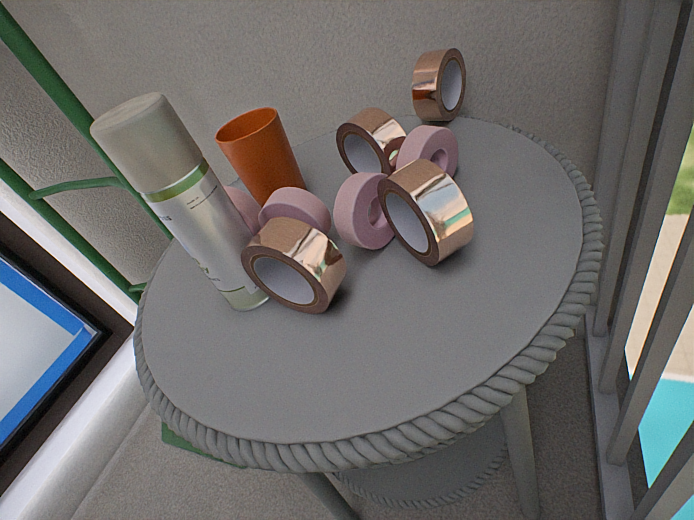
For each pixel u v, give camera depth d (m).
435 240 0.280
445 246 0.286
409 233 0.340
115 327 1.028
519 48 0.505
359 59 0.583
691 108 0.303
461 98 0.502
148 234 1.045
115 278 0.847
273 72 0.646
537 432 0.707
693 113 0.305
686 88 0.294
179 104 0.765
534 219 0.328
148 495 0.860
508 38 0.501
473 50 0.524
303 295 0.331
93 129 0.247
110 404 0.958
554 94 0.530
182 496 0.834
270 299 0.361
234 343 0.335
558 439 0.689
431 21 0.515
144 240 1.035
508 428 0.428
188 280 0.426
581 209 0.320
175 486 0.855
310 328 0.320
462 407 0.238
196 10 0.613
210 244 0.305
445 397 0.243
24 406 0.877
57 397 0.912
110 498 0.885
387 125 0.383
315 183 0.492
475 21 0.499
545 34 0.485
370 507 0.705
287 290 0.337
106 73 0.770
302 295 0.332
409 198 0.280
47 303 0.915
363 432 0.244
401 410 0.246
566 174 0.355
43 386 0.910
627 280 0.442
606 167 0.532
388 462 0.332
